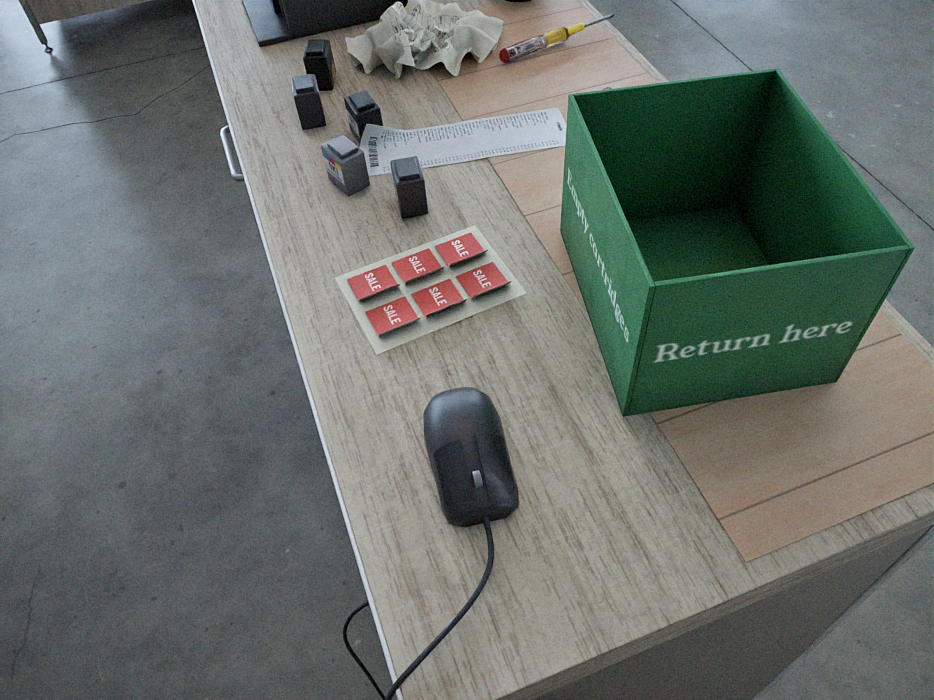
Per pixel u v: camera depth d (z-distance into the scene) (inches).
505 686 18.32
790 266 18.61
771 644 31.00
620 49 36.10
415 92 34.52
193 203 88.02
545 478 21.85
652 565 20.10
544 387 23.87
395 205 29.63
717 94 24.36
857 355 24.15
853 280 19.48
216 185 89.94
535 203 29.32
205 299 78.25
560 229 28.12
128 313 77.42
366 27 38.39
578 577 19.97
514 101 33.70
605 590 19.72
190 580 59.22
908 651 53.87
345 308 26.30
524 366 24.43
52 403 70.56
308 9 37.02
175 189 89.77
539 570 20.13
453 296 26.37
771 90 24.48
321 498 63.32
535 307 26.01
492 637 19.07
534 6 39.01
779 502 21.04
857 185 20.62
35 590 59.14
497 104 33.60
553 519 21.03
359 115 30.67
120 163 93.39
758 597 20.56
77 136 97.37
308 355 25.04
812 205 23.08
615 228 20.55
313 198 30.08
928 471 21.47
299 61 36.59
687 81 23.81
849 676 52.98
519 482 21.80
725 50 104.47
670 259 26.91
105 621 57.40
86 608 58.09
